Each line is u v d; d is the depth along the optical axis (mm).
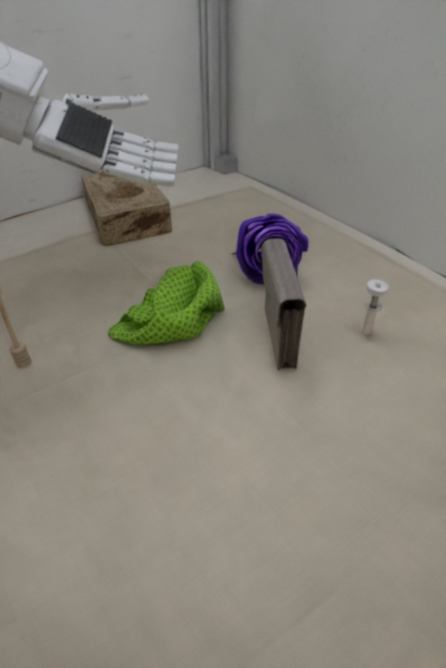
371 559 322
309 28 675
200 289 543
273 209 832
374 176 697
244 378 482
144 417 439
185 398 459
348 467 392
